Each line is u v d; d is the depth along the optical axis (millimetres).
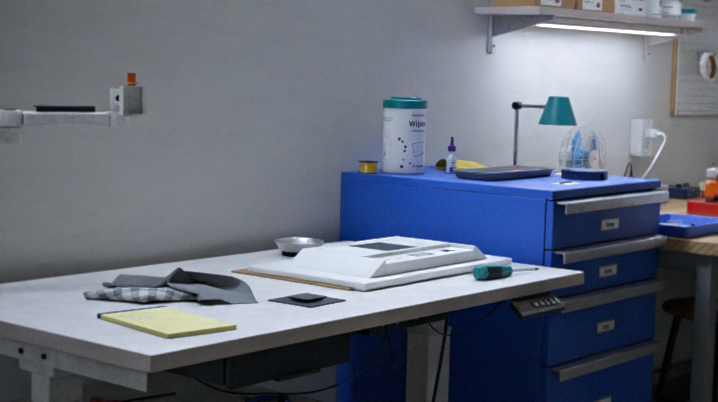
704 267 3205
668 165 4530
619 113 4246
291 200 3108
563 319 2923
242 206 2986
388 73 3342
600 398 3078
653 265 3223
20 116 2373
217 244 2937
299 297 2330
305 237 3156
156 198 2791
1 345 2184
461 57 3572
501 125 3744
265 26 2995
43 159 2564
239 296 2340
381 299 2385
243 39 2946
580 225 2946
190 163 2856
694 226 3229
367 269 2537
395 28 3349
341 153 3230
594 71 4106
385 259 2607
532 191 2883
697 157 4692
